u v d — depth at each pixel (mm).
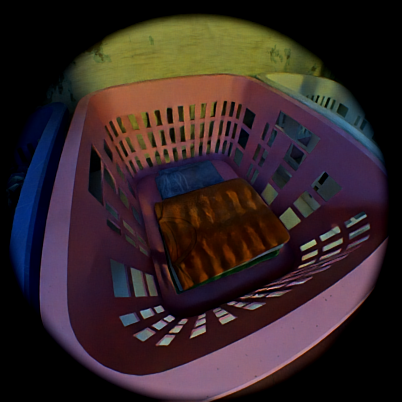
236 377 74
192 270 282
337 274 121
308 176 298
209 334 123
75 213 142
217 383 73
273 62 473
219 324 144
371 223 200
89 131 247
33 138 320
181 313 288
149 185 475
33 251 119
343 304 94
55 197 145
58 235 121
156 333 161
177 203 369
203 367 77
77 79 337
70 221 130
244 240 315
